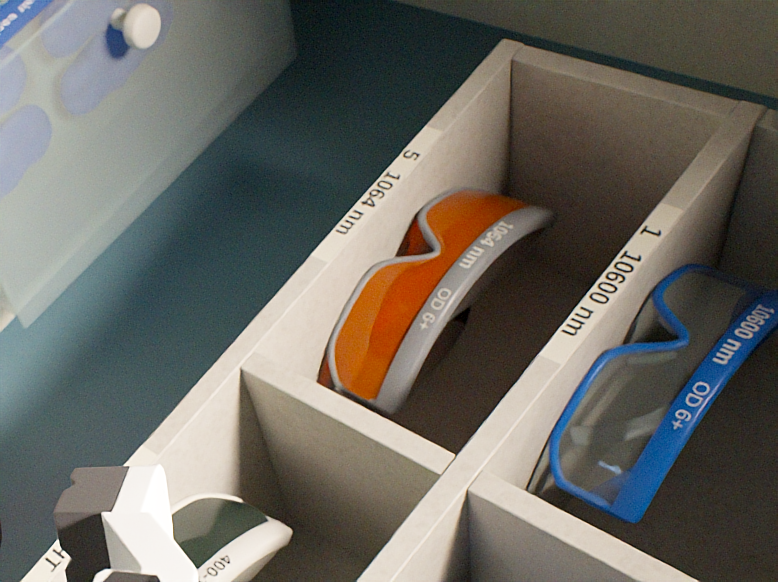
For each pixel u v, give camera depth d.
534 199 0.643
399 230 0.574
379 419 0.483
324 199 0.786
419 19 0.853
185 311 0.773
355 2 0.888
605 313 0.475
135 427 0.734
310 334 0.559
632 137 0.556
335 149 0.809
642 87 0.533
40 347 0.800
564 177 0.612
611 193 0.596
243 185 0.820
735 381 0.605
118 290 0.805
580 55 0.779
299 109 0.843
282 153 0.824
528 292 0.679
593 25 0.760
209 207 0.819
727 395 0.602
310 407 0.500
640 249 0.483
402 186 0.553
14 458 0.754
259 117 0.853
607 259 0.639
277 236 0.782
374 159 0.791
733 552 0.558
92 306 0.805
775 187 0.519
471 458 0.457
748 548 0.556
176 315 0.774
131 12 0.629
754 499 0.568
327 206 0.782
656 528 0.577
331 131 0.820
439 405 0.658
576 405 0.497
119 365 0.767
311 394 0.501
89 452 0.735
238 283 0.771
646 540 0.575
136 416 0.738
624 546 0.418
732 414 0.596
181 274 0.793
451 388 0.661
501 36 0.814
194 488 0.549
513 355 0.659
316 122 0.830
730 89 0.721
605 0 0.738
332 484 0.559
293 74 0.867
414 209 0.575
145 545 0.151
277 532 0.527
